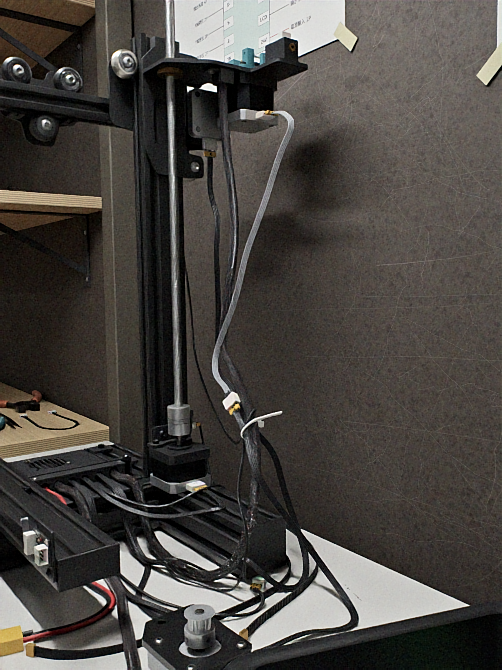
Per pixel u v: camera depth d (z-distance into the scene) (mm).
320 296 617
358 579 481
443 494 515
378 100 545
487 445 480
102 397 1051
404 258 532
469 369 489
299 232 636
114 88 563
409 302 531
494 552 481
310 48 606
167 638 336
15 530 457
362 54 556
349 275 584
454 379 500
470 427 491
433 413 518
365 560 514
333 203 595
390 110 535
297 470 660
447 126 491
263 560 484
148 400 581
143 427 593
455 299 495
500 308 465
